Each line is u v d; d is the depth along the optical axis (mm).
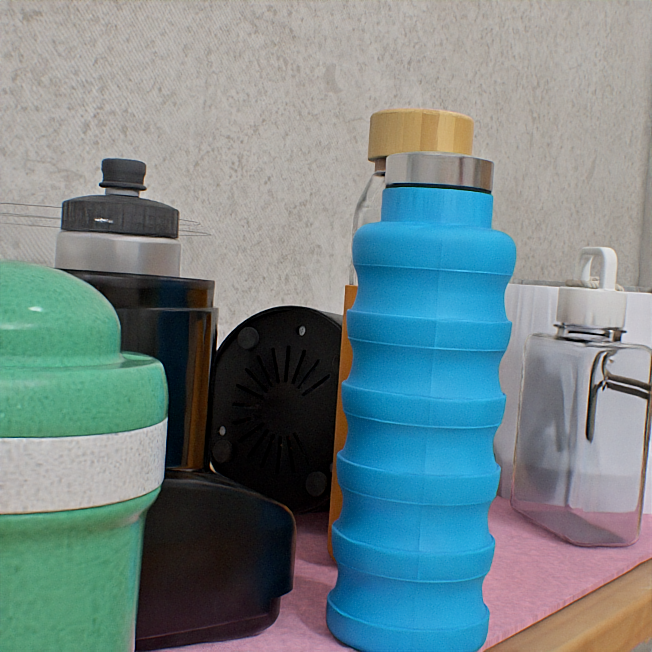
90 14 713
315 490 594
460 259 402
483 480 415
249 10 845
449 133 518
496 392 422
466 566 413
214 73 818
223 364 642
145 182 768
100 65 724
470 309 408
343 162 969
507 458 740
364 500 417
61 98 699
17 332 241
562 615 498
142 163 584
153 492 265
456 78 1127
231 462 631
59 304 250
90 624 250
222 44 822
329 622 433
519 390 749
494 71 1196
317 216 943
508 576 543
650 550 619
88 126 720
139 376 254
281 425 615
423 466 407
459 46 1126
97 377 242
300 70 905
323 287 960
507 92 1227
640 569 590
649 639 573
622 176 1553
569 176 1395
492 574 543
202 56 805
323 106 937
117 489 247
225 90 830
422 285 406
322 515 648
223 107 829
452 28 1111
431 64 1082
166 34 772
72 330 249
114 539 254
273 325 625
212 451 640
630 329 726
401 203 417
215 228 834
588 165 1444
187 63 793
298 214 920
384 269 411
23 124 676
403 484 406
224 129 833
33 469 232
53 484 234
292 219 914
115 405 244
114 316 268
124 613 263
